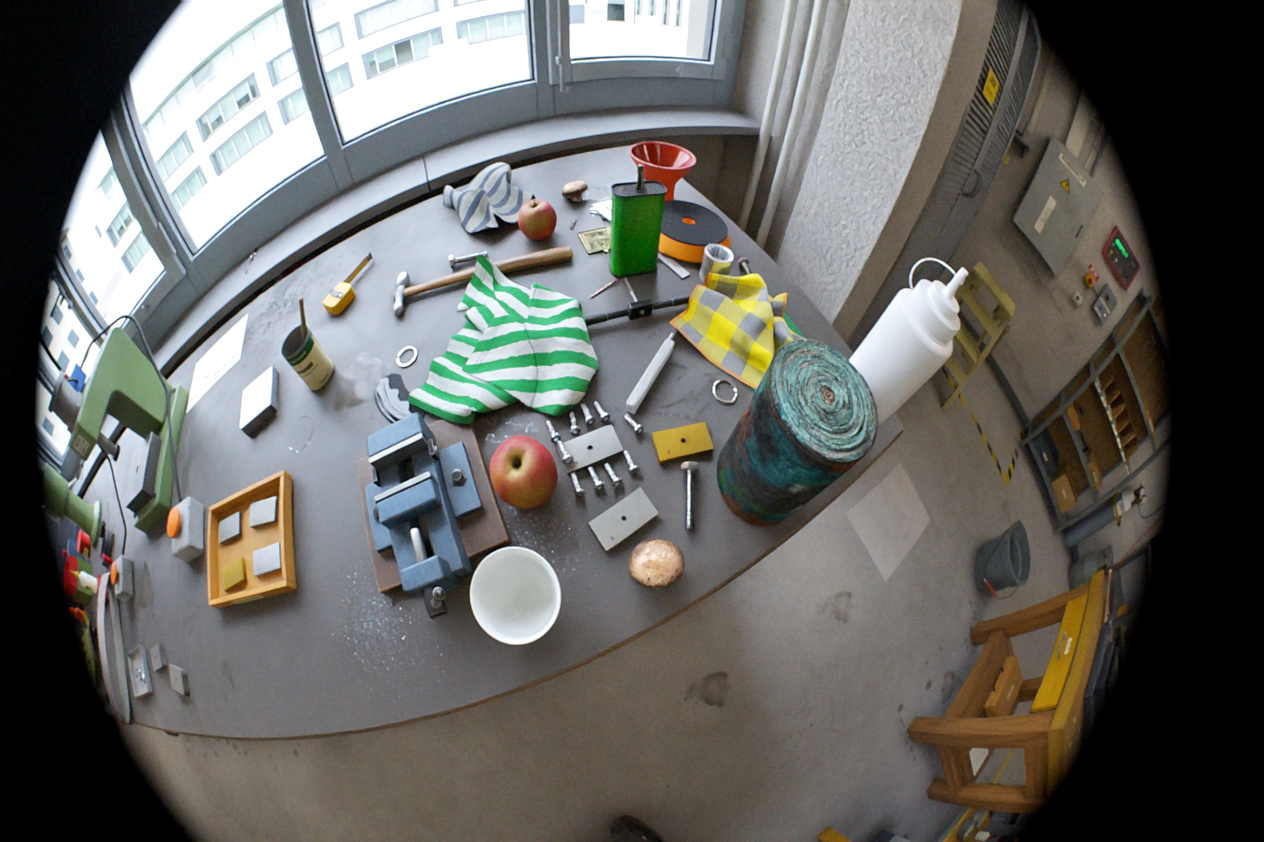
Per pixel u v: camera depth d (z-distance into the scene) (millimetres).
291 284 539
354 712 234
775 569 1130
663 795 767
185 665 181
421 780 738
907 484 1260
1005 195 1031
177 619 212
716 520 347
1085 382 680
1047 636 679
